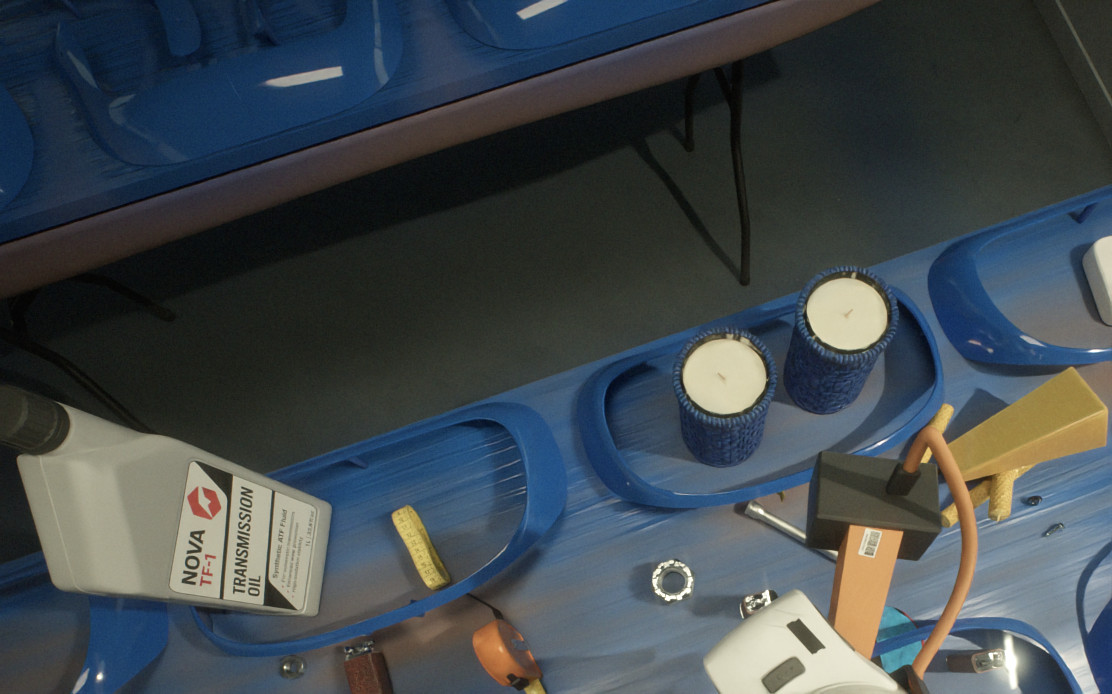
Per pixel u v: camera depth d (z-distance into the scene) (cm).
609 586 59.0
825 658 24.0
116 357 143.1
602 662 57.9
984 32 156.5
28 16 68.0
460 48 67.6
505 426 57.3
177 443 42.3
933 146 151.8
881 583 27.2
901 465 25.4
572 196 149.5
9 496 138.2
